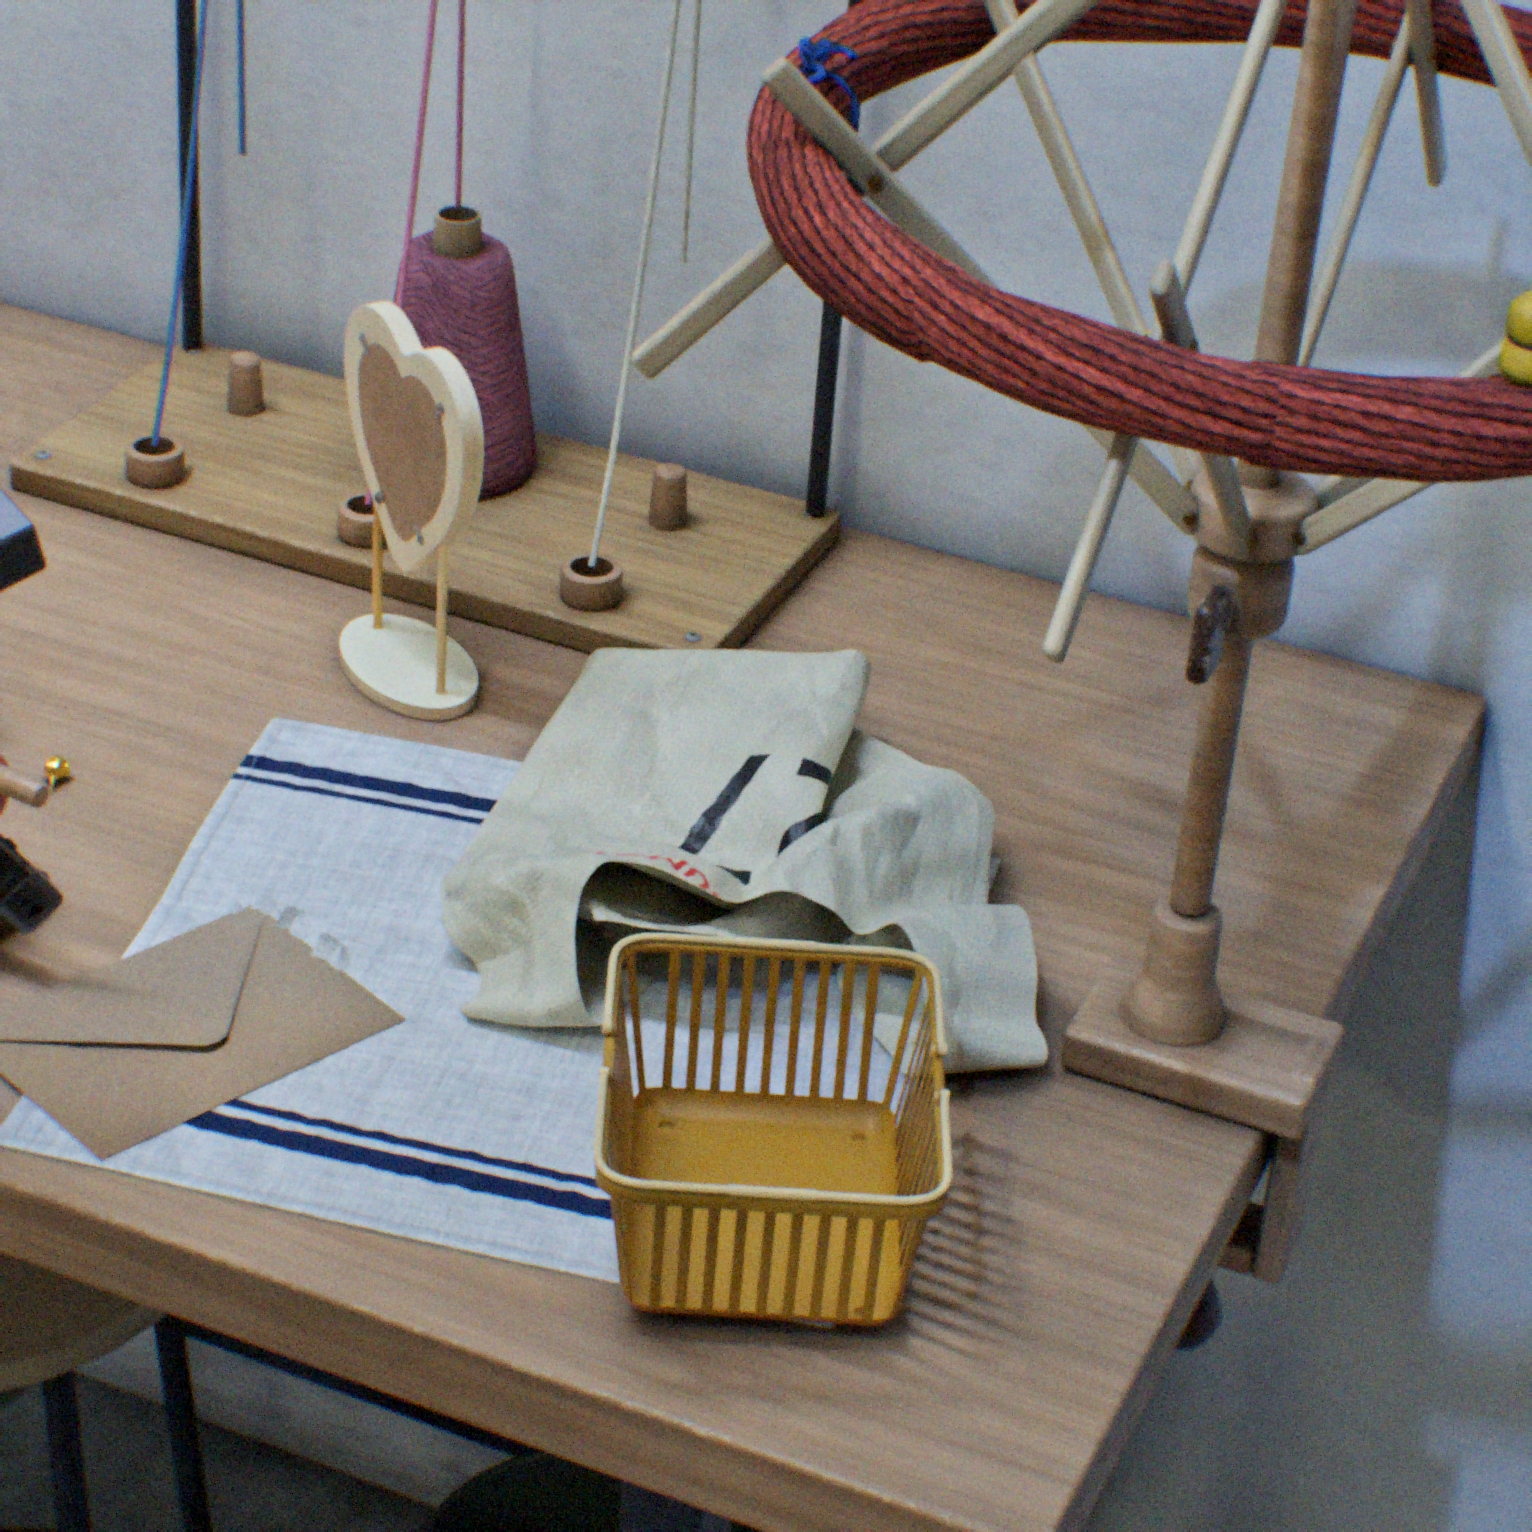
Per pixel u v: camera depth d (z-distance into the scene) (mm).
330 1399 2502
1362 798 1761
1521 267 1744
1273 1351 2129
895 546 1957
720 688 1728
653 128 1911
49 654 1796
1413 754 1801
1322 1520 2175
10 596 1844
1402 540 1841
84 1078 1491
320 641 1825
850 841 1579
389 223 2012
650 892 1592
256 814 1678
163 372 1912
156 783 1699
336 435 1987
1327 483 1417
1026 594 1919
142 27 2019
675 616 1836
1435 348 1783
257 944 1581
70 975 1560
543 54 1918
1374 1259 2065
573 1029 1548
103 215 2094
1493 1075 1972
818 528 1930
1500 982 1941
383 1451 2505
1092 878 1682
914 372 1915
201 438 1973
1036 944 1631
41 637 1810
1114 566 1920
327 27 1968
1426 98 1502
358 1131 1477
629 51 1895
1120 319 1441
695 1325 1388
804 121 1300
